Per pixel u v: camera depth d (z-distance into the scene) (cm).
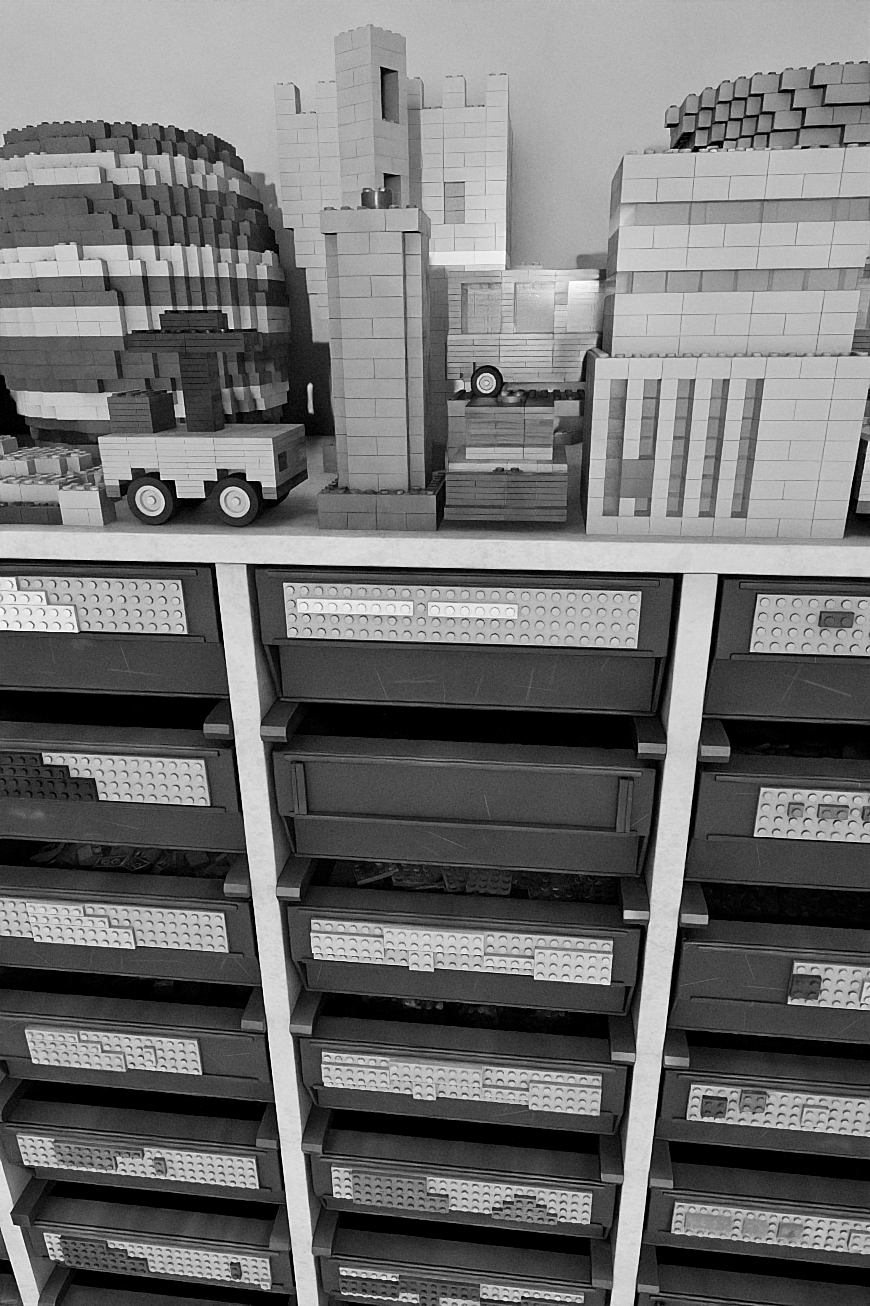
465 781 50.0
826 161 37.6
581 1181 61.3
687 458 42.4
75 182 57.5
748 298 40.0
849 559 41.6
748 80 52.3
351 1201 64.5
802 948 51.0
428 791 50.6
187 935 56.2
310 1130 62.8
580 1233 66.2
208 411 46.6
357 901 55.4
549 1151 63.4
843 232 38.6
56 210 57.6
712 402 42.7
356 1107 64.0
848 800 47.2
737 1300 64.3
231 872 54.8
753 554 42.0
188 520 48.2
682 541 42.6
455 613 45.5
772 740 62.1
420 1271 66.6
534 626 45.6
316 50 72.0
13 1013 61.7
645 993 53.9
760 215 39.4
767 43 68.2
